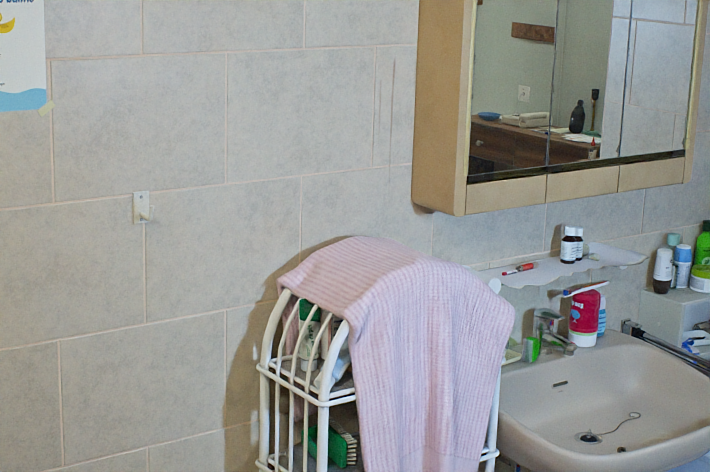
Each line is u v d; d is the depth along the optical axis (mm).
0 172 2038
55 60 2052
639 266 3092
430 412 2345
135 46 2132
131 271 2229
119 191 2178
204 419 2400
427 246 2646
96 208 2159
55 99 2067
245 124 2303
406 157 2555
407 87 2514
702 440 2533
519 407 2736
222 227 2324
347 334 2217
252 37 2268
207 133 2258
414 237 2618
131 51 2130
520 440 2476
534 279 2693
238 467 2477
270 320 2370
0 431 2145
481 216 2722
